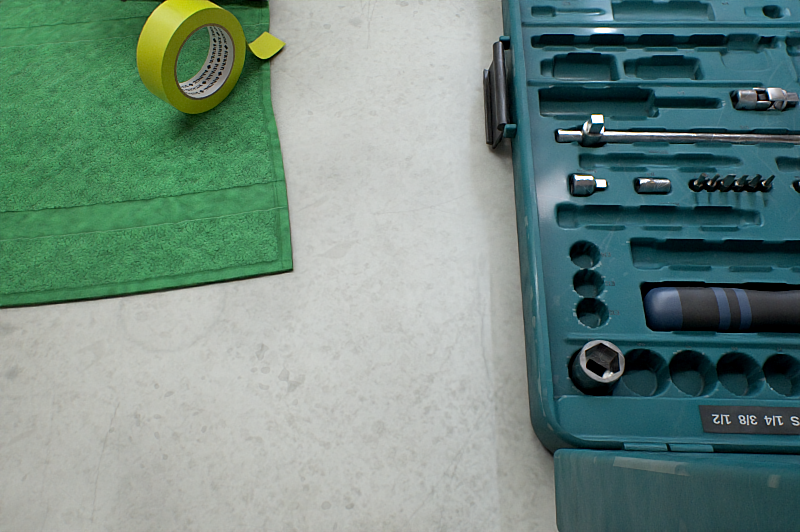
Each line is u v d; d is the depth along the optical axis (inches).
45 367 17.67
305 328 18.06
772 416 14.84
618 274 17.35
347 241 19.44
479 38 23.64
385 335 17.89
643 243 18.05
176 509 15.75
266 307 18.41
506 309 18.19
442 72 22.83
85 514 15.74
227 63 21.69
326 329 18.02
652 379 16.56
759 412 14.89
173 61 19.36
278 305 18.43
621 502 8.85
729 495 5.77
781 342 16.18
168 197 20.24
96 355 17.81
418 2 24.70
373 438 16.49
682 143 19.62
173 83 19.83
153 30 19.00
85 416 16.96
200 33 23.93
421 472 16.04
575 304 16.94
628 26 22.07
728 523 5.78
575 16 22.40
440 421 16.66
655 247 18.03
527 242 17.32
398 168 20.76
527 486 15.81
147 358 17.72
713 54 21.33
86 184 20.57
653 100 20.61
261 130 21.52
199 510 15.72
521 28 22.17
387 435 16.52
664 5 22.67
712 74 20.89
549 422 14.84
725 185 18.55
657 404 15.06
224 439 16.57
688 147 19.43
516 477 15.93
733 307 16.49
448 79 22.66
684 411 14.96
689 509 6.62
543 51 21.59
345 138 21.44
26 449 16.56
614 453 9.56
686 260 18.00
